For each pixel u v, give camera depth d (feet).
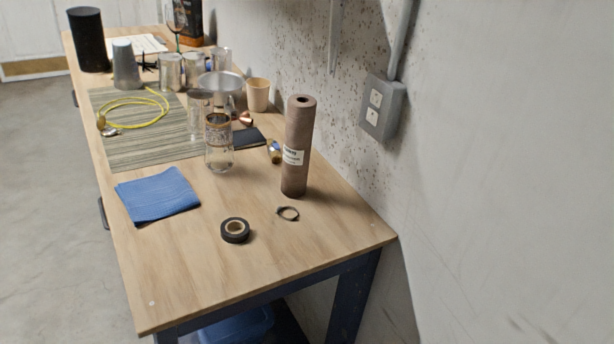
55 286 5.764
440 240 2.711
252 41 4.679
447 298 2.773
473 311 2.590
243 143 3.782
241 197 3.247
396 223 3.083
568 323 2.045
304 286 3.027
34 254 6.165
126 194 3.094
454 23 2.248
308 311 4.967
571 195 1.894
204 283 2.572
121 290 5.812
